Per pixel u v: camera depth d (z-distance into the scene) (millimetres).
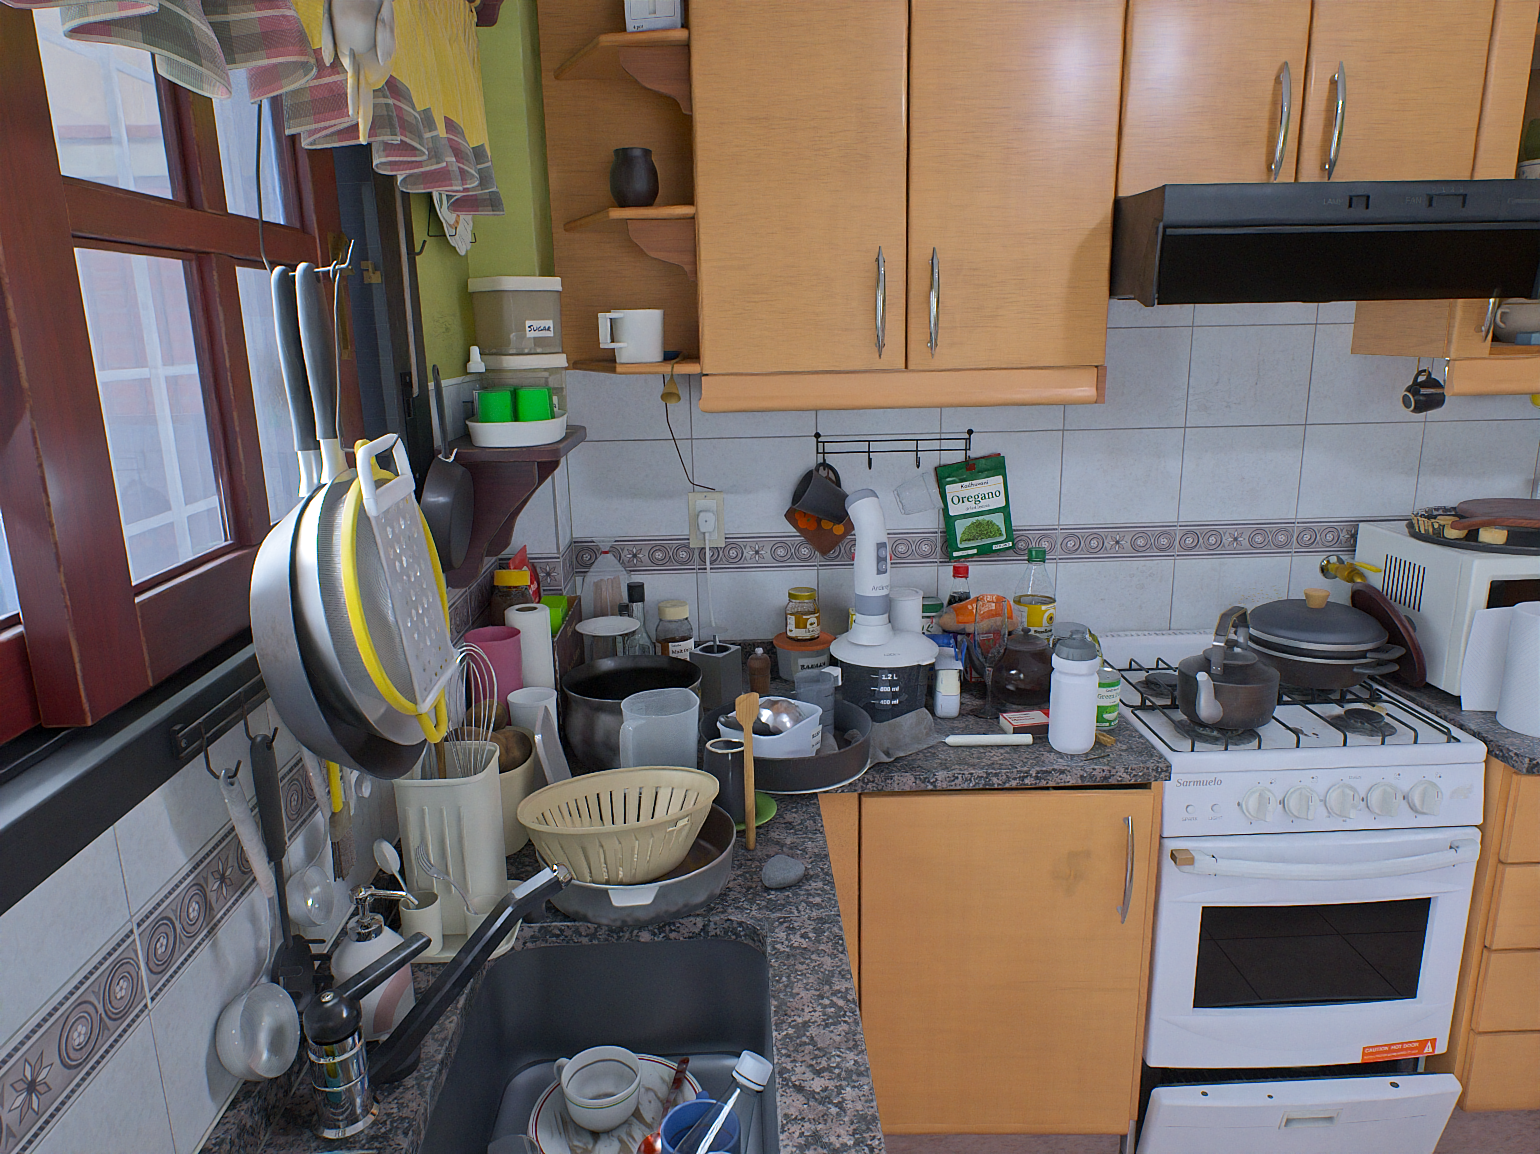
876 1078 1778
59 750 726
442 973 969
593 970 1250
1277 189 1526
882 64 1624
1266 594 2189
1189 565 2168
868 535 1767
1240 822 1705
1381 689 1960
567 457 2059
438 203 1571
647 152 1721
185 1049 825
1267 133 1686
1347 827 1713
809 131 1648
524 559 1888
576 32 1863
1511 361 1804
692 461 2072
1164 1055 1795
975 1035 1753
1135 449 2104
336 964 1022
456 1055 1070
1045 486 2114
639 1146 1104
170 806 813
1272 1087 1782
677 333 1997
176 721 803
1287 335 2061
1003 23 1630
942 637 2013
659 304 1983
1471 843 1701
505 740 1359
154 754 772
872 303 1712
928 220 1696
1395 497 2151
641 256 1960
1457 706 1855
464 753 1262
